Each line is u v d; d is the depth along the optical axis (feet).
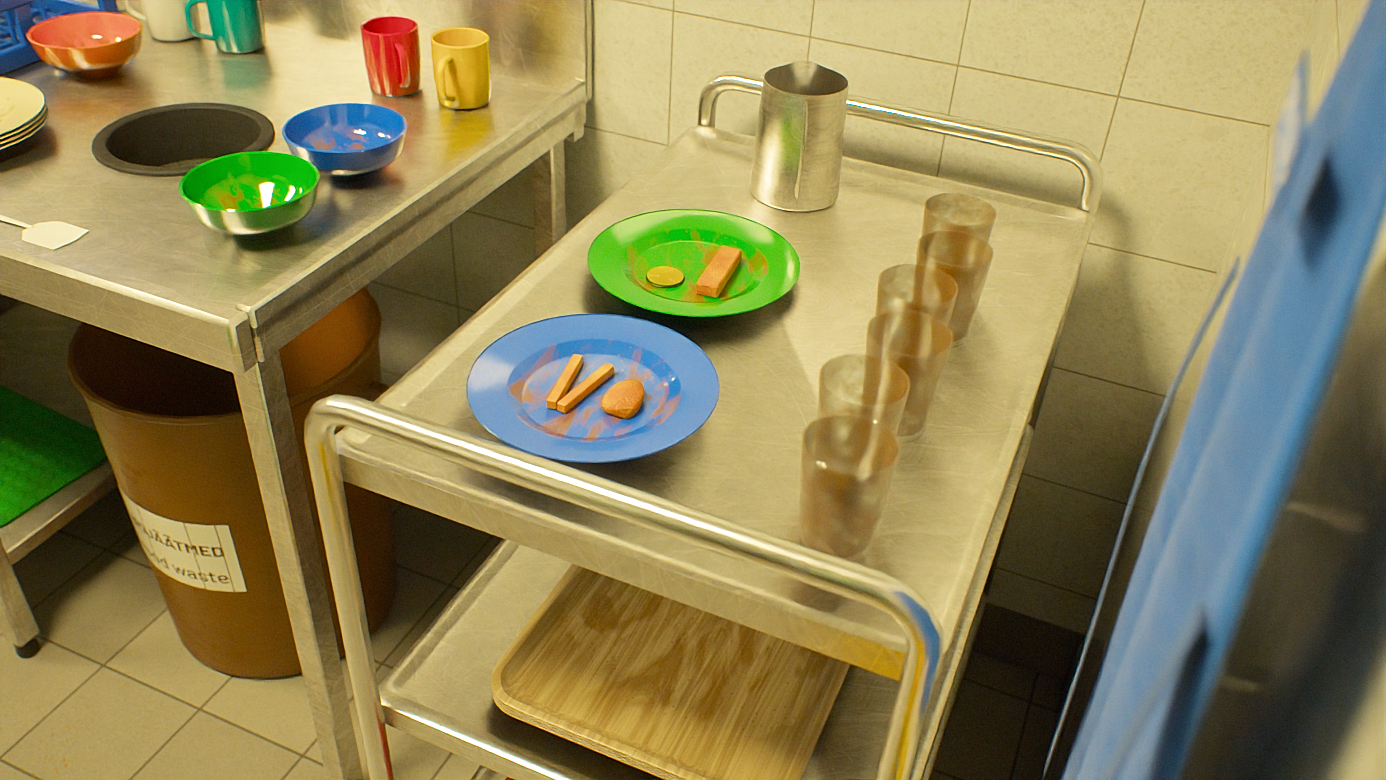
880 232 4.438
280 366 4.102
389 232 4.371
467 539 7.075
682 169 4.801
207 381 6.323
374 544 6.097
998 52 4.732
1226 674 2.221
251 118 5.125
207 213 4.089
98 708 5.942
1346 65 1.565
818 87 4.569
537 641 4.033
